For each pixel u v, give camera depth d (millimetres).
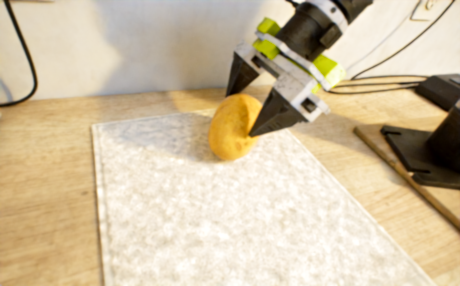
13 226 249
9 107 381
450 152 380
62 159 320
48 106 394
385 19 556
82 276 225
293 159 372
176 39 426
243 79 366
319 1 275
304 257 262
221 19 431
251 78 370
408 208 336
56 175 301
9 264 224
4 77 374
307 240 277
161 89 476
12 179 289
